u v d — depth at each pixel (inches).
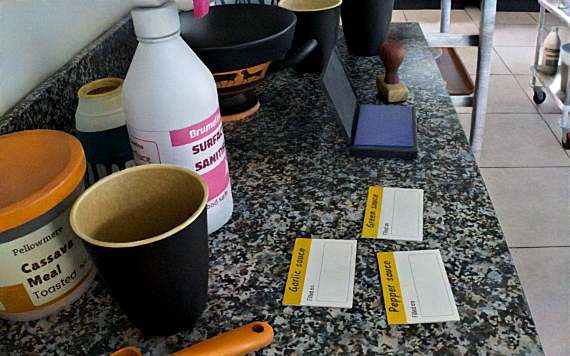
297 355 13.34
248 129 24.35
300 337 13.85
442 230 17.22
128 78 15.55
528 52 131.11
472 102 45.42
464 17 159.79
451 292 14.74
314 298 14.98
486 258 15.88
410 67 29.65
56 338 14.15
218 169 17.08
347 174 20.53
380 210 18.33
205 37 27.54
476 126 45.49
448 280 15.23
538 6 161.85
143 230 15.23
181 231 12.20
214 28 27.61
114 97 19.00
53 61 25.78
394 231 17.30
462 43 42.82
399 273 15.59
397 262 16.01
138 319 13.58
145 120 15.37
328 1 29.99
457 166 20.48
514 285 14.78
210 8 27.33
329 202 19.03
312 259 16.42
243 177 20.85
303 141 23.02
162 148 15.75
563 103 86.92
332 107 20.54
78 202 13.25
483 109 44.60
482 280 15.09
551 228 71.20
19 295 13.99
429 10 168.04
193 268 13.16
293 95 27.29
